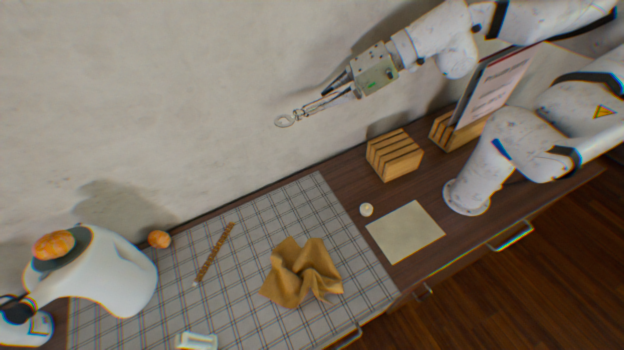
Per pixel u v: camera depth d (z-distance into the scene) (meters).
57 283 0.475
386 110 0.875
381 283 0.660
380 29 0.633
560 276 1.450
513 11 0.522
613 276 1.429
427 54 0.513
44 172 0.516
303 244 0.736
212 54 0.501
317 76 0.648
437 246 0.703
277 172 0.847
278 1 0.487
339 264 0.696
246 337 0.615
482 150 0.602
